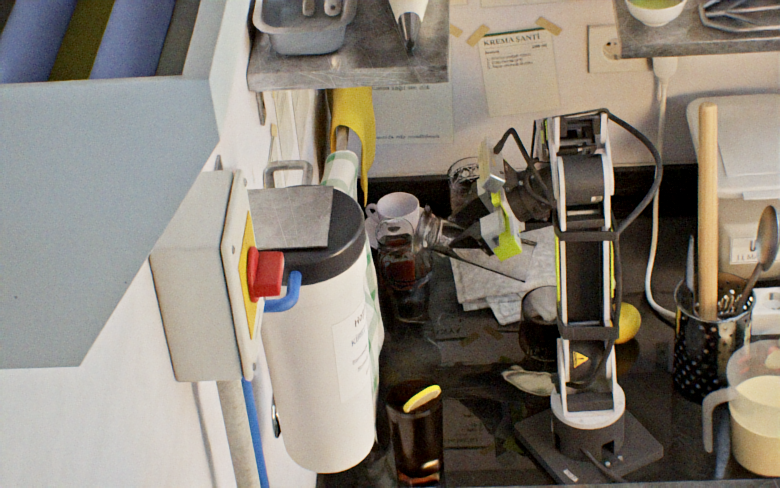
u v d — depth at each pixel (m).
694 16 2.102
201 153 0.646
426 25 1.687
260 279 1.216
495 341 2.258
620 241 2.414
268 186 1.545
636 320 2.209
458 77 2.404
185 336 1.207
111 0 0.959
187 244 1.158
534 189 2.149
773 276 2.321
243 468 1.351
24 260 0.684
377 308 2.132
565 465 2.037
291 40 1.639
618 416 2.010
